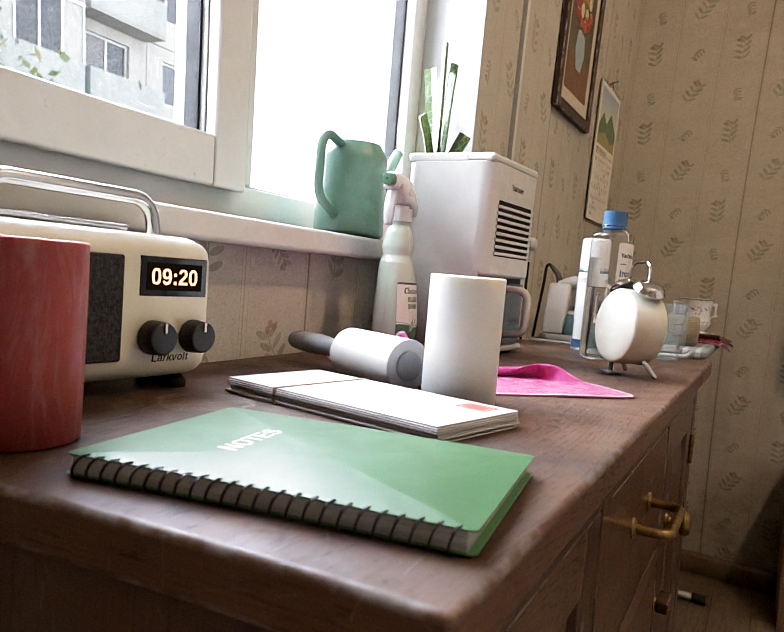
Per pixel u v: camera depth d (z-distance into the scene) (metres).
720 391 2.604
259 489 0.336
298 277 0.965
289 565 0.285
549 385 0.819
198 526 0.317
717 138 2.581
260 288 0.896
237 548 0.297
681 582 2.561
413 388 0.710
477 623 0.273
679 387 0.918
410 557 0.300
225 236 0.770
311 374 0.683
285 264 0.936
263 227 0.825
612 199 2.706
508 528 0.345
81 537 0.331
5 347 0.399
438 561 0.299
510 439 0.536
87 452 0.375
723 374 2.598
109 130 0.800
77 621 0.354
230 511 0.337
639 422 0.652
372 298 1.154
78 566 0.353
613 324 0.978
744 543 2.595
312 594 0.277
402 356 0.693
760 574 2.567
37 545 0.343
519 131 1.694
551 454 0.501
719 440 2.613
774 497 2.549
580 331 1.320
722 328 2.594
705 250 2.608
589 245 1.310
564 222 2.148
